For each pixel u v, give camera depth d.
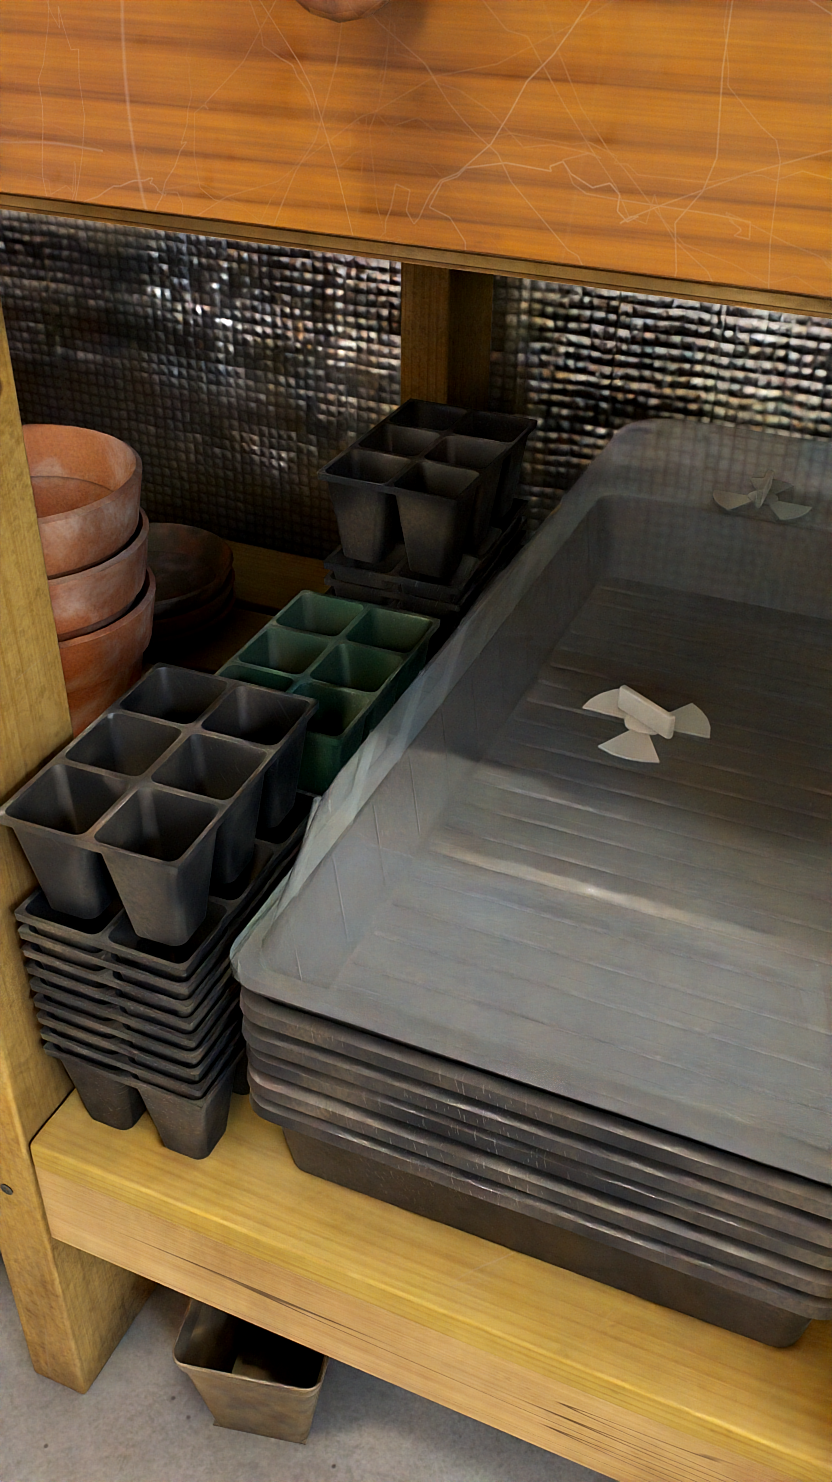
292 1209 0.636
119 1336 0.822
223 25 0.325
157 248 1.134
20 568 0.554
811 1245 0.516
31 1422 0.785
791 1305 0.535
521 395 1.070
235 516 1.252
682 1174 0.524
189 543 1.113
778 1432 0.550
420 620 0.769
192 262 1.128
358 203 0.335
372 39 0.312
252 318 1.132
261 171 0.341
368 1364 0.648
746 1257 0.531
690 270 0.311
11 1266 0.743
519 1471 0.765
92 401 1.248
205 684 0.653
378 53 0.314
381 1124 0.582
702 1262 0.546
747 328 0.975
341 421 1.149
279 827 0.683
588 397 1.050
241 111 0.335
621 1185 0.539
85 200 0.366
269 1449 0.774
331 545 1.223
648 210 0.308
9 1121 0.657
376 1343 0.635
